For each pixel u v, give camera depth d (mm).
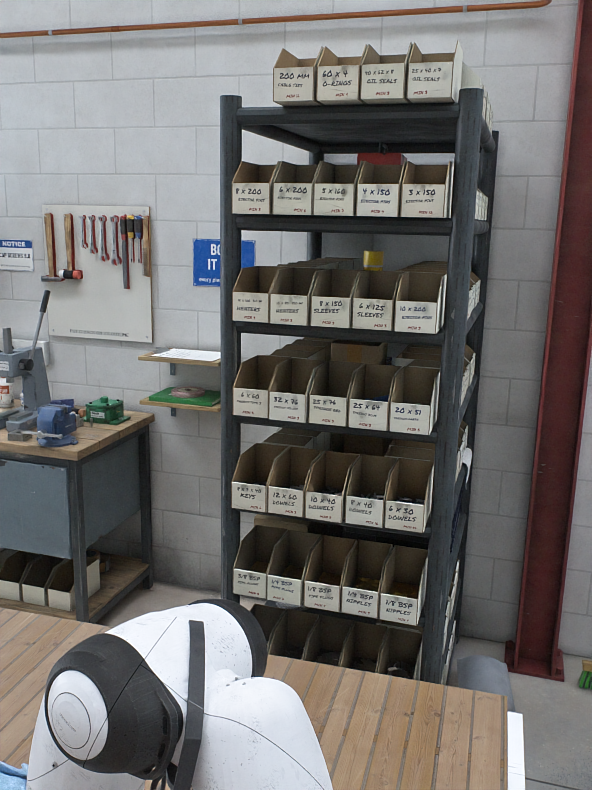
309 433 2720
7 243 3621
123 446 3423
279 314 2156
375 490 2422
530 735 2717
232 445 2371
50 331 3643
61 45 3323
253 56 3083
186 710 586
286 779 563
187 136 3241
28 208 3549
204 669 610
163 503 3680
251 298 2180
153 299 3457
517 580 3230
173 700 580
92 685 566
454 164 2013
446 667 2902
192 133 3231
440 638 2310
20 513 3117
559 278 2809
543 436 2952
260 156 3164
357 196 2023
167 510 3681
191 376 3484
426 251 3046
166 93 3227
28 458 3059
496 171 2902
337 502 2228
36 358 3337
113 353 3581
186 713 585
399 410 2116
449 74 1890
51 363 3698
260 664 697
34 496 3077
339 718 1531
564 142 2796
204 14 3106
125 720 558
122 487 3448
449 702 1590
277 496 2286
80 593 3129
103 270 3486
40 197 3517
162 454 3621
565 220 2760
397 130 2517
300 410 2200
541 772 2534
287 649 2620
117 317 3517
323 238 3160
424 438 2185
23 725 1488
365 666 2518
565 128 2799
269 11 3026
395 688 1633
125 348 3556
